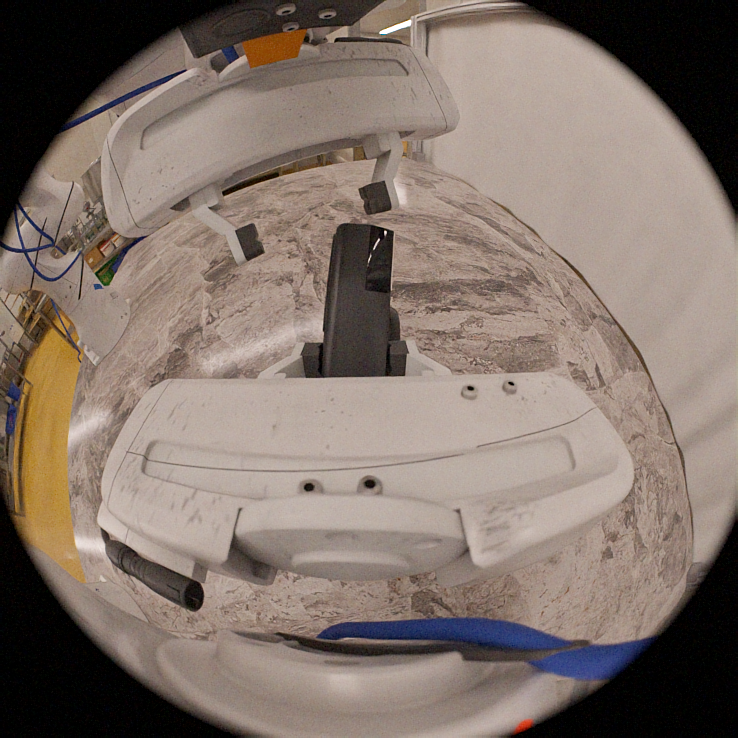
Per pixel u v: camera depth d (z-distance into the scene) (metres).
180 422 0.073
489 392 0.089
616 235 0.286
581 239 0.384
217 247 0.472
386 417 0.079
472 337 0.334
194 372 0.312
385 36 1.867
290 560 0.054
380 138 0.095
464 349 0.325
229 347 0.332
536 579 0.174
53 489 0.606
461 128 0.510
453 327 0.342
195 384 0.091
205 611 0.149
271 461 0.067
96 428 0.255
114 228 0.060
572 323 0.352
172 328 0.356
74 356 1.313
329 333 0.126
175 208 0.084
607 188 0.248
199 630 0.128
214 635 0.129
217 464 0.064
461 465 0.066
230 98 0.054
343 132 0.084
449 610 0.170
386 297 0.131
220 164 0.072
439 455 0.069
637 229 0.226
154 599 0.134
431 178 0.642
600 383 0.294
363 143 0.108
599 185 0.261
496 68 0.234
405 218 0.491
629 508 0.190
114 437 0.253
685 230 0.116
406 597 0.182
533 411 0.079
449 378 0.097
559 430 0.071
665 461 0.207
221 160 0.071
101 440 0.246
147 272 0.465
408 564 0.051
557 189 0.367
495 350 0.324
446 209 0.522
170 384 0.090
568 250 0.432
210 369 0.314
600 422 0.065
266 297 0.377
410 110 0.083
